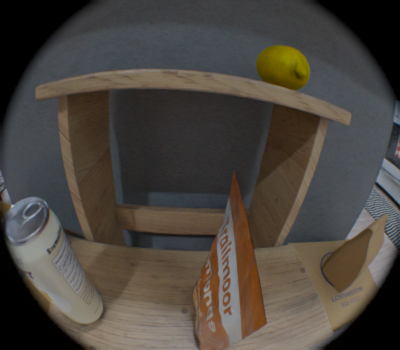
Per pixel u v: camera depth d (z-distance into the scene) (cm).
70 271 11.2
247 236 9.4
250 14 27.0
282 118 30.6
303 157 24.7
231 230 13.5
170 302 20.2
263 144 41.5
